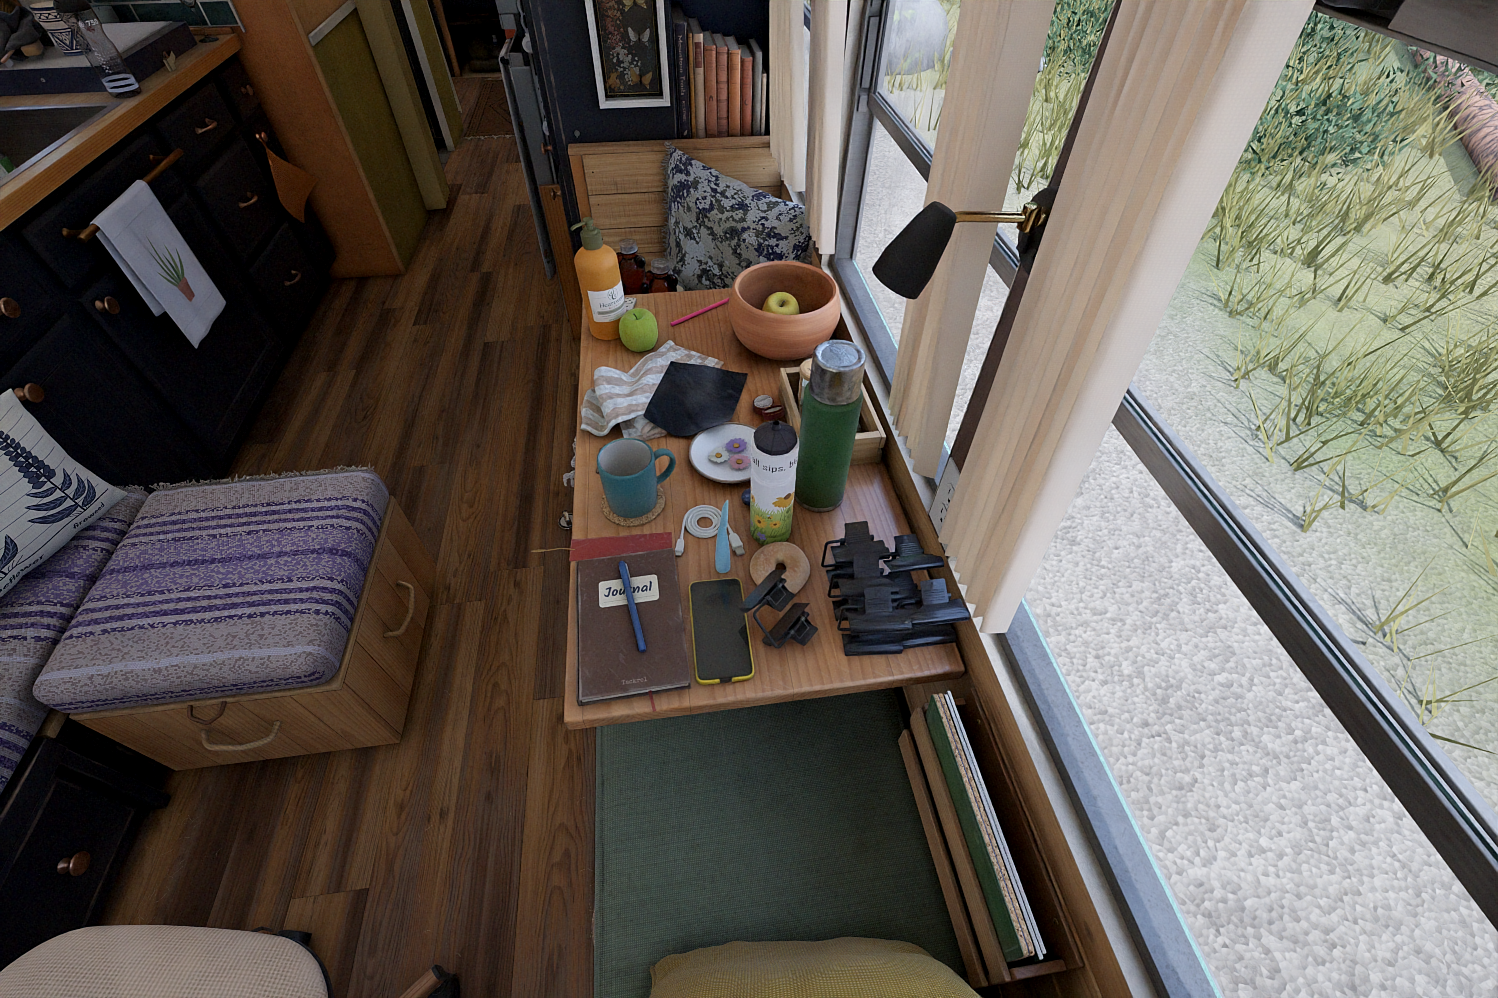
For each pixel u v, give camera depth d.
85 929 0.826
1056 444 0.498
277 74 2.223
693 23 1.520
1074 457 0.501
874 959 0.625
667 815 0.942
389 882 1.288
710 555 0.929
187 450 1.754
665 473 0.981
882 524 0.971
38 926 1.096
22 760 1.099
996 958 0.660
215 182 1.971
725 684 0.799
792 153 1.390
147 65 1.806
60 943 0.808
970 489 0.683
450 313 2.630
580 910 1.261
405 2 3.203
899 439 1.006
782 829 0.930
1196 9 0.325
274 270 2.237
